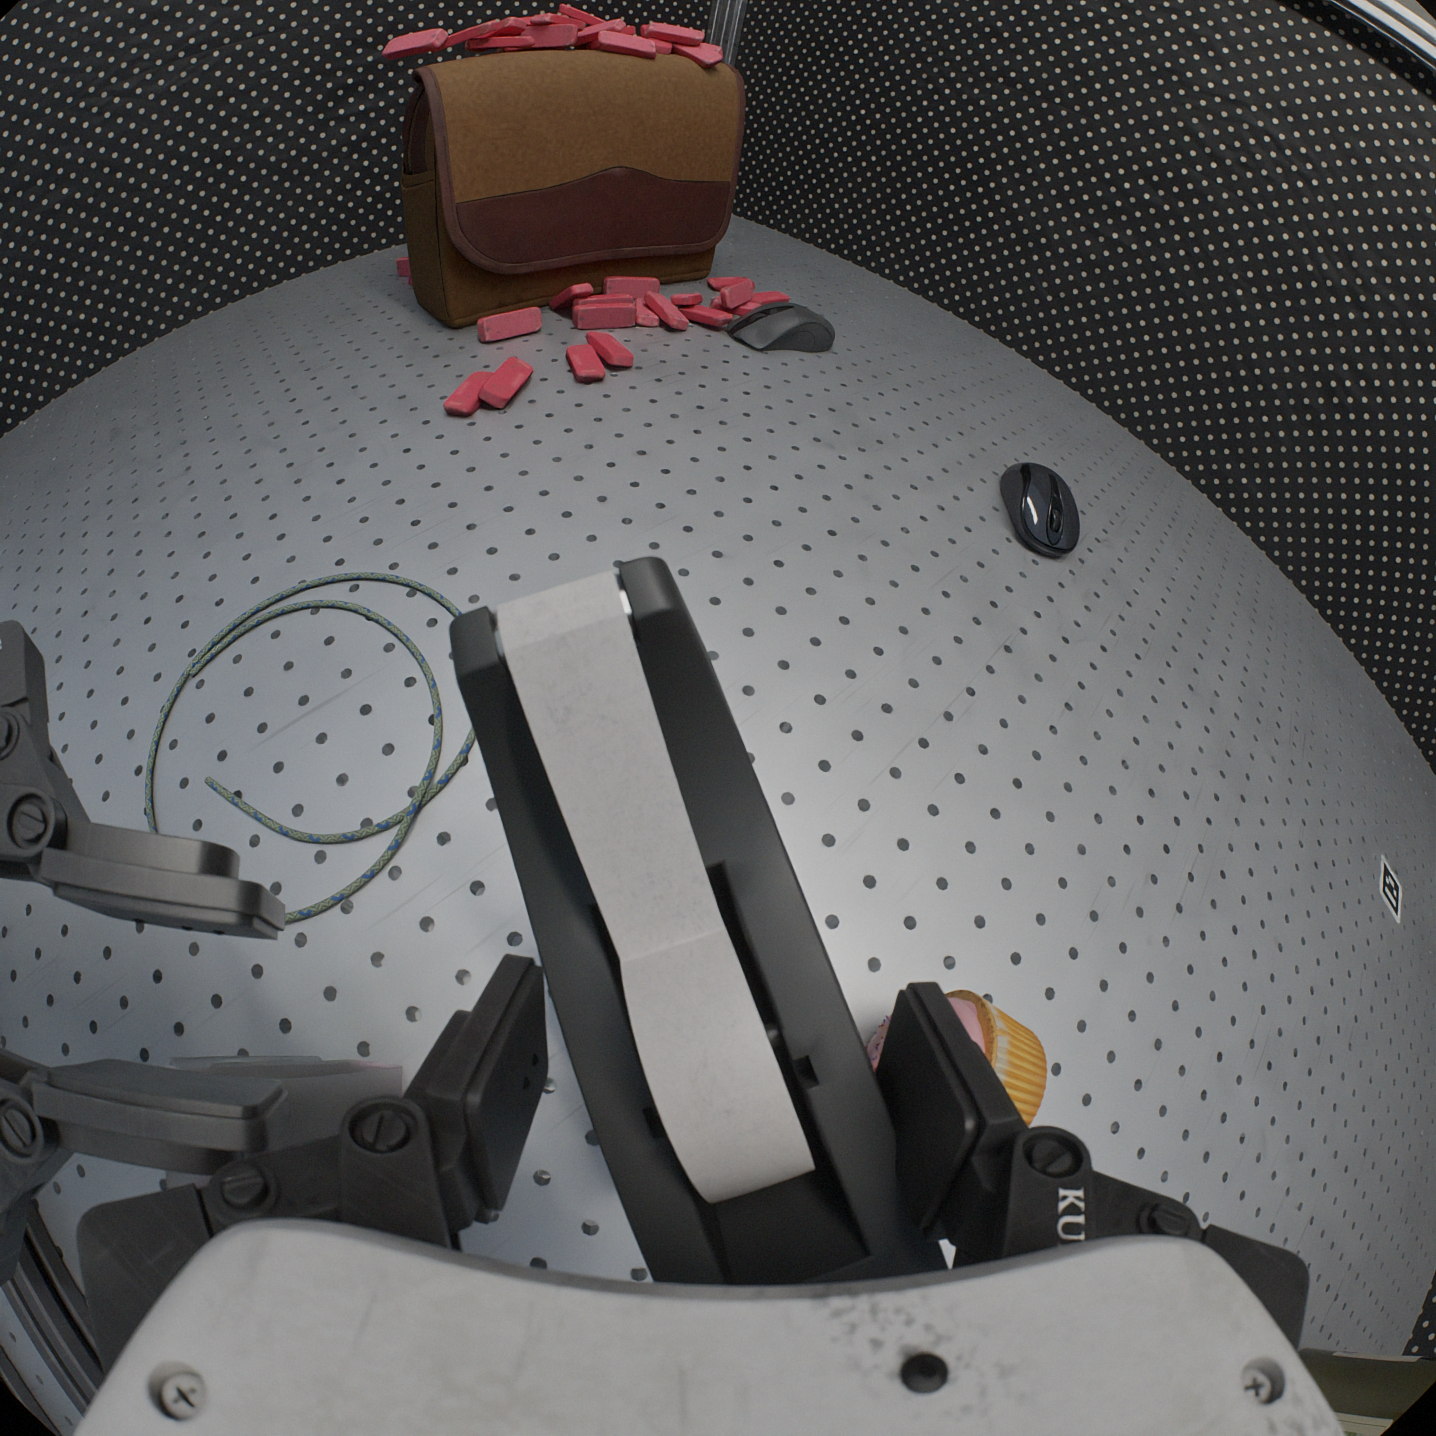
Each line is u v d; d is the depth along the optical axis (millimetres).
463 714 247
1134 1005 218
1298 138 210
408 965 188
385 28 313
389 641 260
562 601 86
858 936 224
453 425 357
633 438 372
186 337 419
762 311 477
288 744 223
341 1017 172
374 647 257
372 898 198
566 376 408
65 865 51
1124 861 260
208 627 244
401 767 229
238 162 338
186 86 215
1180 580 418
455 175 310
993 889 243
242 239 417
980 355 594
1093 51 299
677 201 449
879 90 504
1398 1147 156
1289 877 271
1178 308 447
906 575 341
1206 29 190
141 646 230
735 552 326
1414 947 253
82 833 59
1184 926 244
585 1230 151
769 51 542
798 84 563
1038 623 342
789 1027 96
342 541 289
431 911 201
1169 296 446
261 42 233
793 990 99
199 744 212
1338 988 229
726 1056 77
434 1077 63
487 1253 137
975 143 483
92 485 285
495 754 97
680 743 106
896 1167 82
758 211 768
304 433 337
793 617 307
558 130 329
